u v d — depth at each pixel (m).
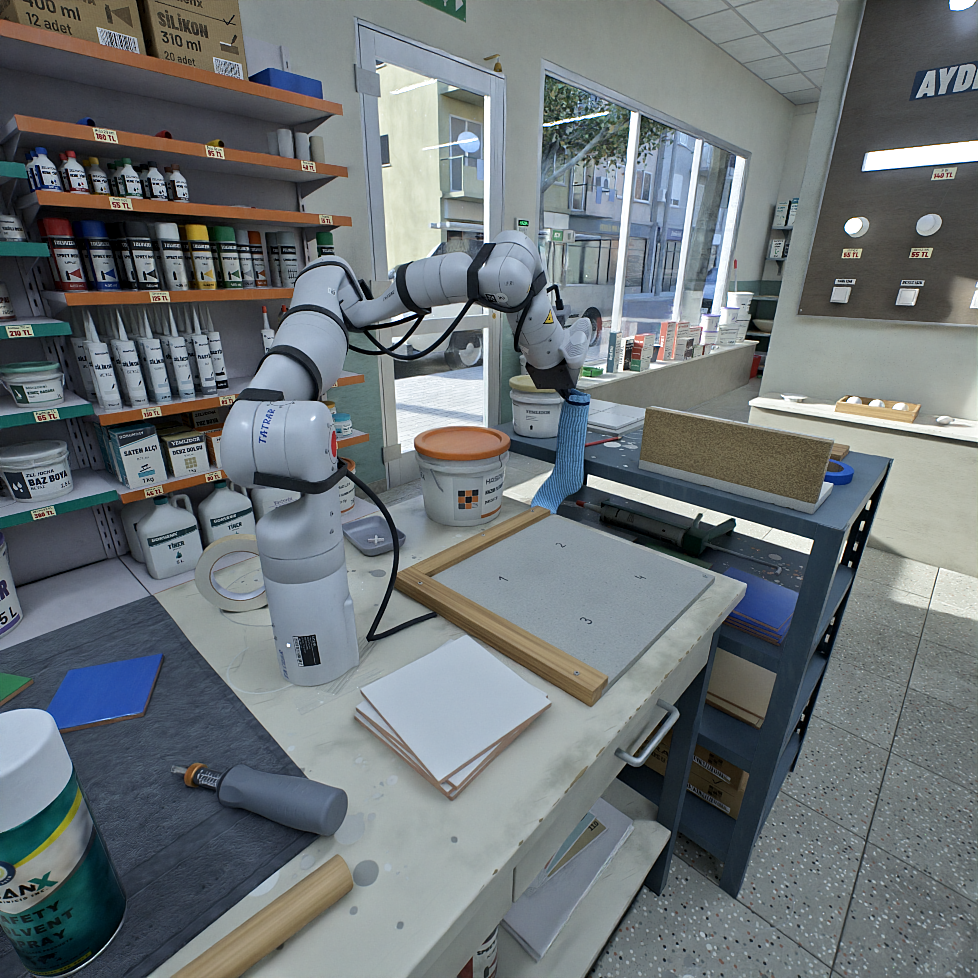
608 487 3.199
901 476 2.370
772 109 5.655
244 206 1.950
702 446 0.920
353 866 0.443
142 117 1.822
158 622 0.734
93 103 1.723
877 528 2.489
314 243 2.412
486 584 0.818
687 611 0.779
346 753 0.546
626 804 1.089
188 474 1.948
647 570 0.861
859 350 2.604
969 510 2.243
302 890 0.399
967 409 2.396
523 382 1.200
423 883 0.431
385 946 0.391
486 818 0.483
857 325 2.582
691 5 3.815
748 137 5.408
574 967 0.834
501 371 3.584
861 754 1.447
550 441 1.171
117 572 2.001
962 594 2.172
